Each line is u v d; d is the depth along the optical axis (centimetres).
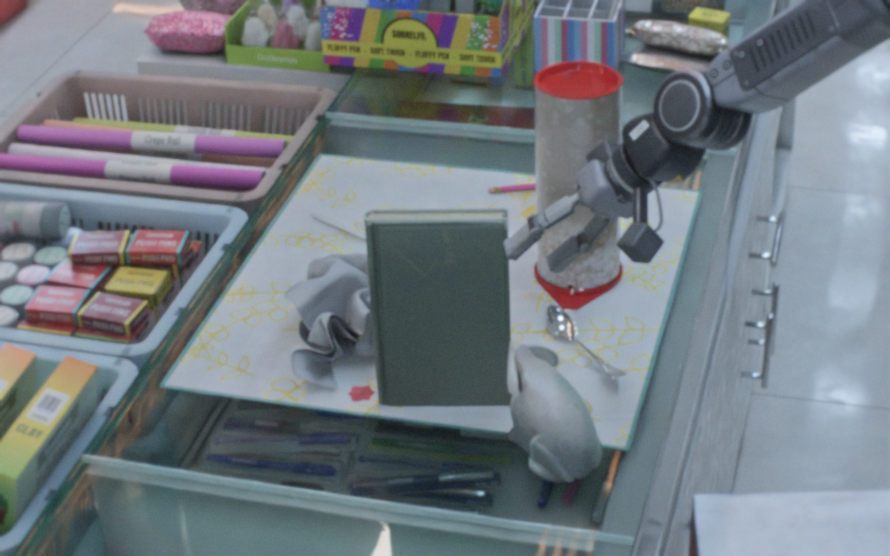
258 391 165.5
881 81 416.4
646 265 182.1
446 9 230.5
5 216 199.7
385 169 203.0
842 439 294.7
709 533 164.3
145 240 192.7
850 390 306.9
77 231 202.7
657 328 171.7
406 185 199.4
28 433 154.9
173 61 240.3
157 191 205.4
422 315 156.5
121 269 191.0
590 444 151.2
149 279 188.8
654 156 129.1
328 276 168.3
